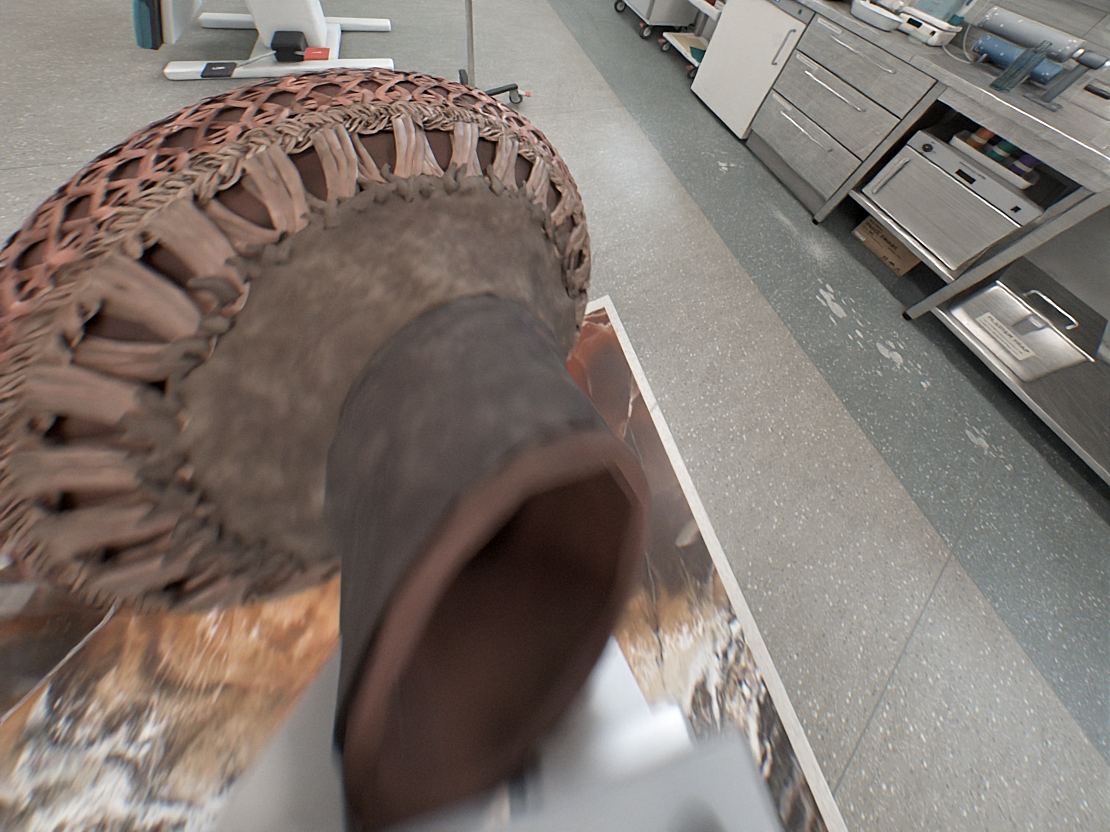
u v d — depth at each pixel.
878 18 1.470
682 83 2.573
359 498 0.054
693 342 1.175
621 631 0.233
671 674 0.225
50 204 0.092
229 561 0.084
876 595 0.837
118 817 0.159
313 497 0.078
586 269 0.163
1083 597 0.936
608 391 0.333
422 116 0.124
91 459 0.072
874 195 1.554
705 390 1.074
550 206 0.150
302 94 0.115
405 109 0.123
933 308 1.386
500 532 0.071
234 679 0.189
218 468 0.077
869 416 1.143
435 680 0.050
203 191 0.089
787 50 1.794
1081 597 0.935
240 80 1.513
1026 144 1.113
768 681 0.234
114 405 0.073
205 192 0.089
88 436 0.076
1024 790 0.687
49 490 0.078
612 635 0.055
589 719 0.051
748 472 0.950
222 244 0.084
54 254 0.083
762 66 1.936
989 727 0.734
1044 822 0.666
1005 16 1.287
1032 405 1.178
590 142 1.807
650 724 0.050
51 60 1.345
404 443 0.055
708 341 1.190
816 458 1.016
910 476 1.044
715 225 1.599
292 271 0.084
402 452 0.054
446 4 2.539
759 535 0.862
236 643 0.196
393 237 0.096
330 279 0.087
